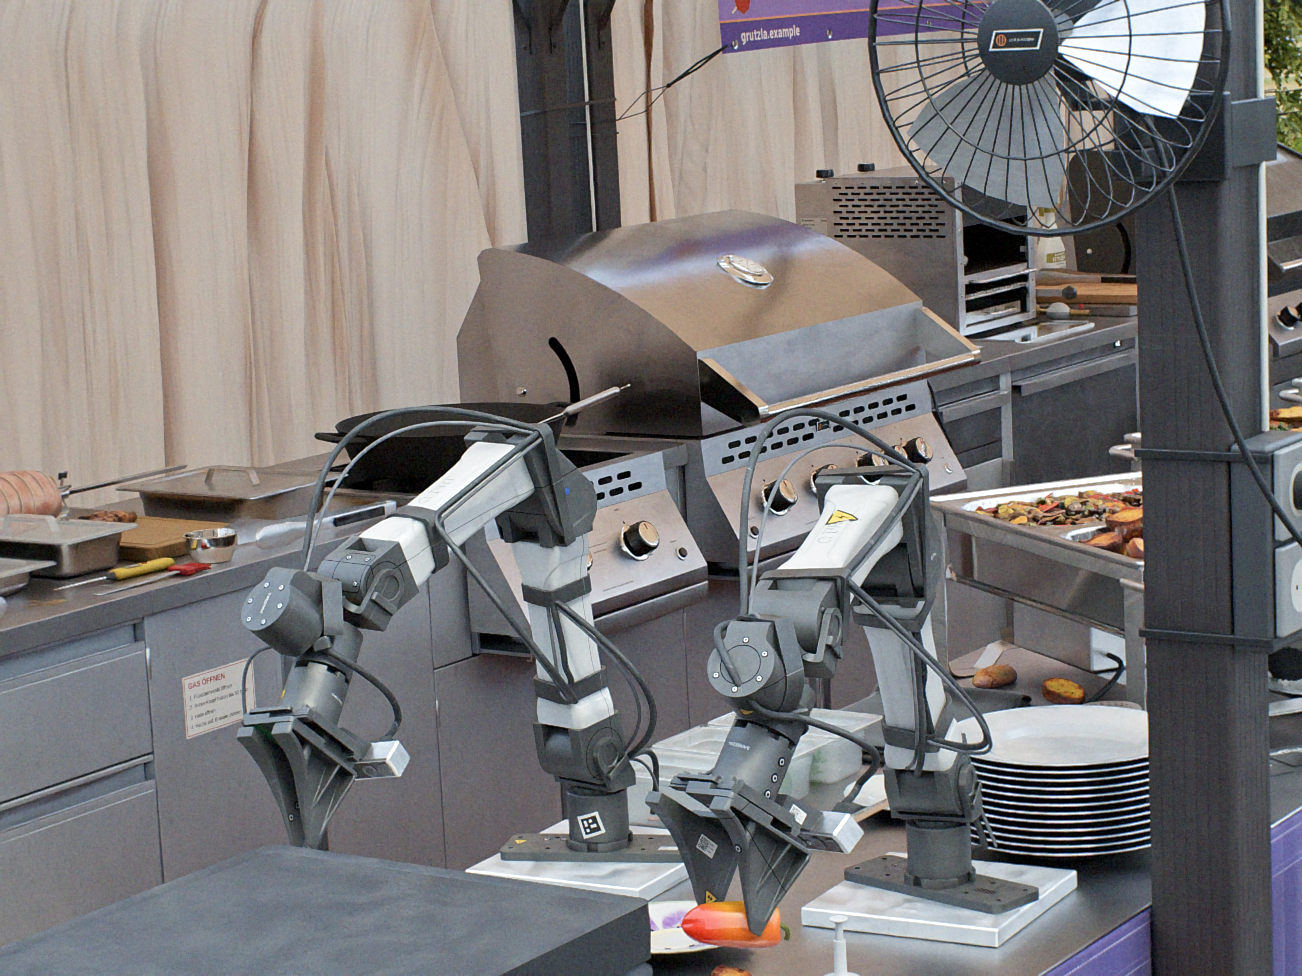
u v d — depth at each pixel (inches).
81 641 186.91
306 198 253.07
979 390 280.20
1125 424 306.07
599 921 93.34
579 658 122.25
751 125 307.69
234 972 90.38
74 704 185.45
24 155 224.48
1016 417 286.38
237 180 244.06
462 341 250.48
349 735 113.37
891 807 117.23
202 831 195.52
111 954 92.71
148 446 237.87
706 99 299.71
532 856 124.50
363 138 258.96
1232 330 111.22
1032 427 289.20
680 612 240.45
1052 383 289.95
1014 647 157.24
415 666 212.92
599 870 122.78
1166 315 111.89
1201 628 113.11
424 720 214.05
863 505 107.31
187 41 238.77
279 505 209.78
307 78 250.43
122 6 233.30
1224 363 110.99
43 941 94.36
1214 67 109.33
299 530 203.58
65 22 225.49
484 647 218.68
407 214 262.58
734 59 305.19
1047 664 158.36
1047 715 129.33
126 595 187.81
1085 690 152.24
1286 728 142.74
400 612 211.25
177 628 192.68
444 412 118.23
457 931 93.26
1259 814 115.46
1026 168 100.96
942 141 103.76
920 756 112.23
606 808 123.83
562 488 119.30
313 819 111.12
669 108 299.24
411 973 89.45
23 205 224.30
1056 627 153.09
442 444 221.74
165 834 192.67
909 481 107.54
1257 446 110.72
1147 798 123.34
